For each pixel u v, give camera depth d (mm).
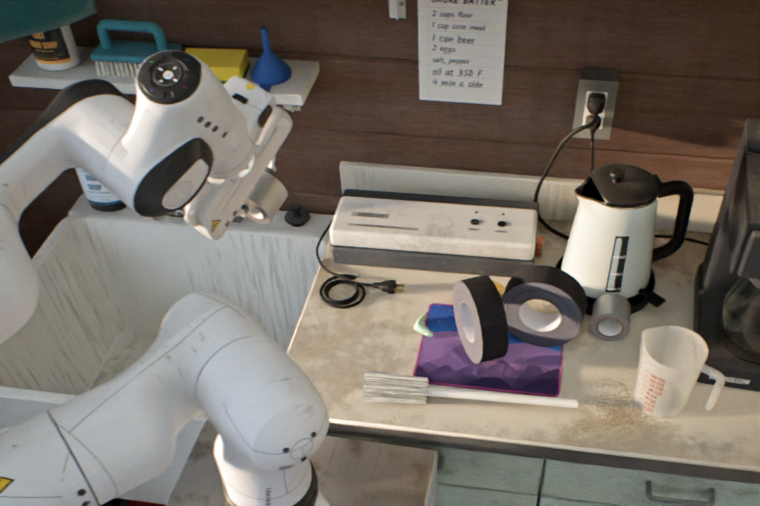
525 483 1397
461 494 1453
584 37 1374
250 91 1031
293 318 1846
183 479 1231
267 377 836
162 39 1417
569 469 1348
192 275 1803
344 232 1496
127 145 899
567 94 1453
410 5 1381
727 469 1232
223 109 929
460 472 1404
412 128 1554
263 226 1705
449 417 1302
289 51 1478
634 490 1362
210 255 1753
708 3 1302
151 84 873
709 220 1575
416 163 1610
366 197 1579
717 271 1383
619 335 1391
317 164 1649
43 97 1636
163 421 834
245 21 1450
